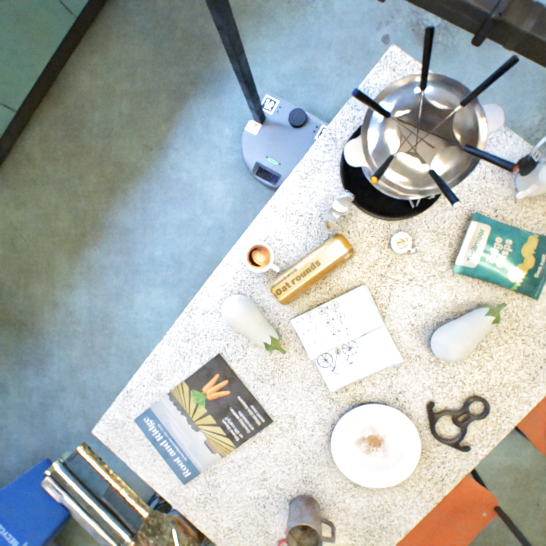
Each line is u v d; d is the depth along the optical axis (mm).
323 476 787
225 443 811
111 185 1613
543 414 981
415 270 737
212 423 813
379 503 772
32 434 1742
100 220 1629
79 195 1638
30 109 1623
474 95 496
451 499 1029
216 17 749
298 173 762
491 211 710
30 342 1716
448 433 744
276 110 1332
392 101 535
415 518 763
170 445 831
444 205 723
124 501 1366
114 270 1631
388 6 1404
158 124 1566
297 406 788
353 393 768
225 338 804
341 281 760
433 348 692
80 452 1378
